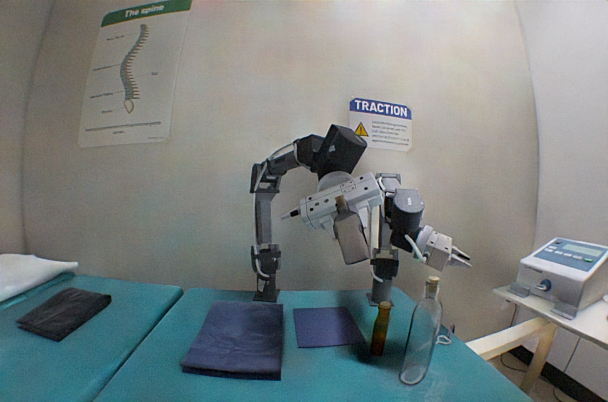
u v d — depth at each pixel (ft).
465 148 3.093
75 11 2.107
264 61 2.658
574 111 2.426
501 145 3.185
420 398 1.041
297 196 2.865
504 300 3.481
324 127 2.826
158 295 2.199
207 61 2.567
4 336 0.843
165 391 0.998
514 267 3.460
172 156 2.635
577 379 1.965
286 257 2.916
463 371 1.199
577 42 2.023
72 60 2.235
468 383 1.079
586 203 2.371
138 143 2.556
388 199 1.639
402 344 1.608
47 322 1.129
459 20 2.908
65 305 1.407
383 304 1.508
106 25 2.250
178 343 1.478
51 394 0.661
